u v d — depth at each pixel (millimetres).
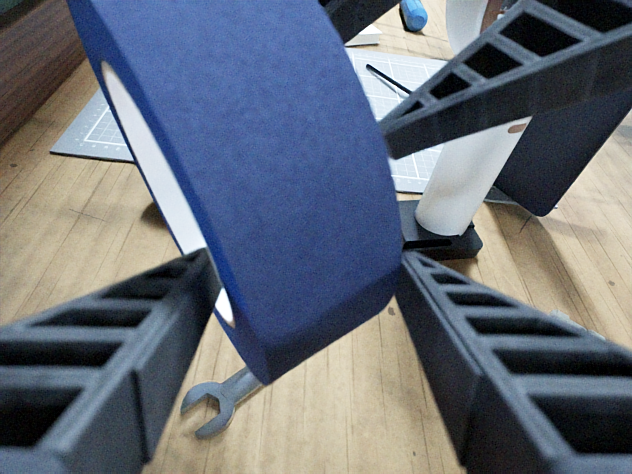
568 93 95
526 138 339
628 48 85
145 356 56
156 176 150
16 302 242
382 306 108
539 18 92
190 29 70
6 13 342
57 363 60
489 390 53
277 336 83
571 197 391
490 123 102
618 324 291
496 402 51
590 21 94
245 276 72
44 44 372
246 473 197
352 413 223
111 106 136
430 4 750
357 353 248
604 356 61
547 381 52
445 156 271
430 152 407
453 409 62
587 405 51
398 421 224
